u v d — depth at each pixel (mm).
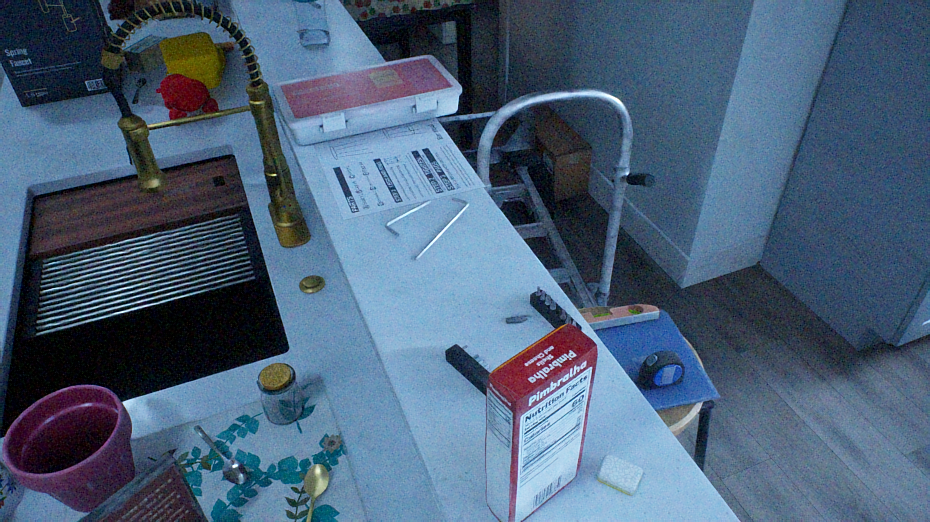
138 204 1504
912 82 1867
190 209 1485
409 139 1123
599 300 2111
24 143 1650
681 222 2451
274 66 1353
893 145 1971
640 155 2584
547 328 790
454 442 675
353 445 974
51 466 907
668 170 2441
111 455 843
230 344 1477
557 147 2858
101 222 1456
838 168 2172
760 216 2478
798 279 2463
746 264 2607
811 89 2170
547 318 796
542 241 2773
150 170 1189
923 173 1907
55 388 1294
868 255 2152
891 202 2026
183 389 1059
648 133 2497
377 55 1382
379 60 1363
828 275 2327
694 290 2533
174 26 2202
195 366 1431
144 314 1553
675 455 658
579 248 2734
